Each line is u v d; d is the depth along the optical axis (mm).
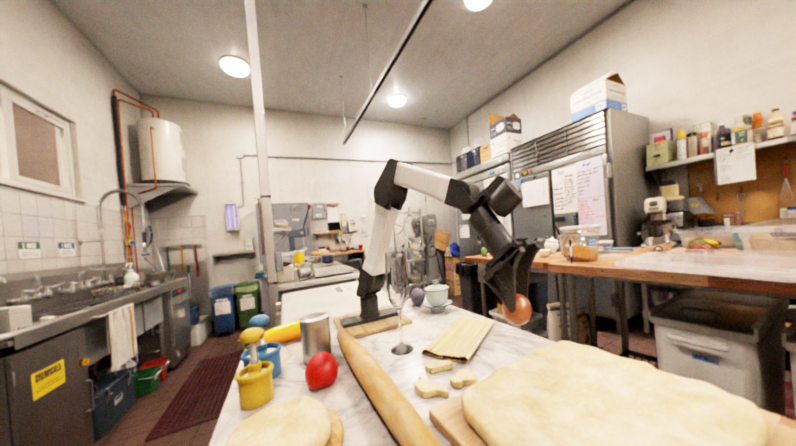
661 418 302
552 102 4150
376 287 847
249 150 4656
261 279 1766
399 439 333
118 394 2191
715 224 2665
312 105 4848
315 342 612
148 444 1849
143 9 2664
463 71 4260
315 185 5154
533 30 3499
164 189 3639
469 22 3254
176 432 1948
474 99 5233
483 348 612
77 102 2724
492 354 579
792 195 2228
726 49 2537
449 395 451
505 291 543
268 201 1769
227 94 4248
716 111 2623
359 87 4420
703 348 1179
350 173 5476
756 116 2357
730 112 2543
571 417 316
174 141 3796
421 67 4049
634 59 3181
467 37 3508
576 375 399
